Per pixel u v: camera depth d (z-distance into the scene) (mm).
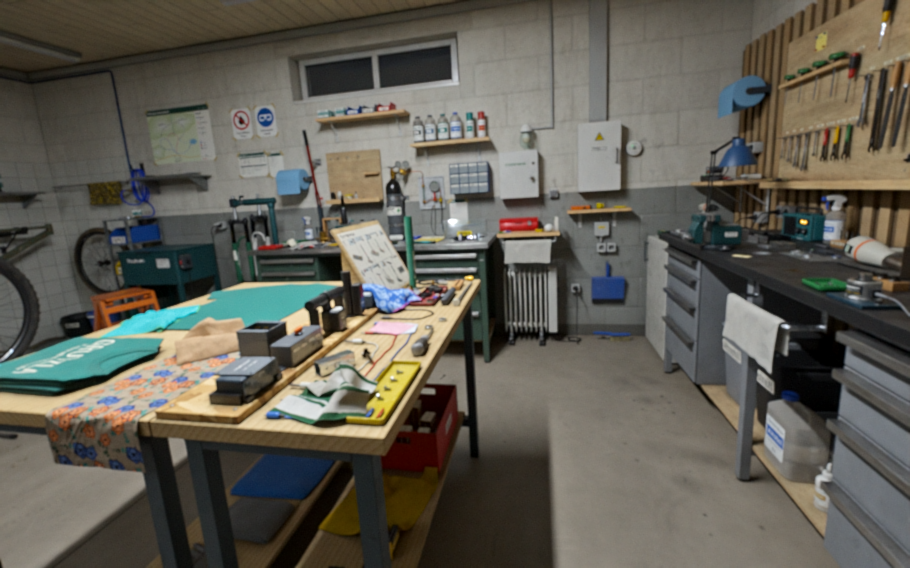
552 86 3206
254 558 1373
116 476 2039
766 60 2605
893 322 920
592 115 3166
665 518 1580
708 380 2217
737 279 2095
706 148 3083
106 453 846
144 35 3493
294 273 3256
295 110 3703
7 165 4044
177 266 3654
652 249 3084
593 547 1474
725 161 2135
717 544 1455
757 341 1365
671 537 1495
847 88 1881
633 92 3114
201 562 1356
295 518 1535
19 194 3965
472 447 2000
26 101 4206
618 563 1407
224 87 3806
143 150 4115
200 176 3944
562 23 3128
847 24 1873
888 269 1359
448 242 3043
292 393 894
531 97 3271
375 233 1855
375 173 3569
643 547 1462
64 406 894
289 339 1017
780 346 1287
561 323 3558
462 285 1791
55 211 4438
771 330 1279
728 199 3115
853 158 1855
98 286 4564
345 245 1553
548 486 1787
